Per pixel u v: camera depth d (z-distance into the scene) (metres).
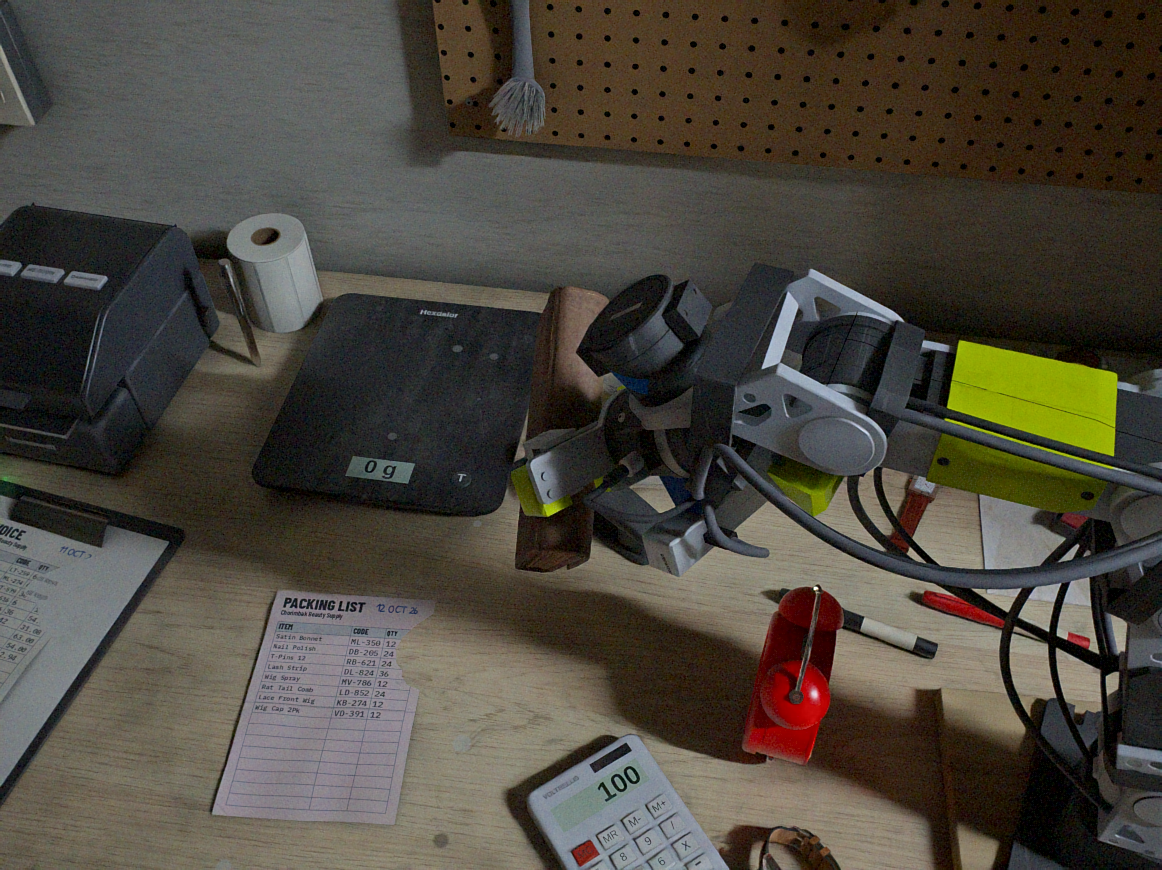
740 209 1.106
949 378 0.539
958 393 0.528
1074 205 1.037
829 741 0.859
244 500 1.031
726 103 0.995
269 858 0.807
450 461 1.019
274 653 0.919
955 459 0.523
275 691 0.895
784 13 0.923
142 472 1.057
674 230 1.140
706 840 0.794
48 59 1.117
